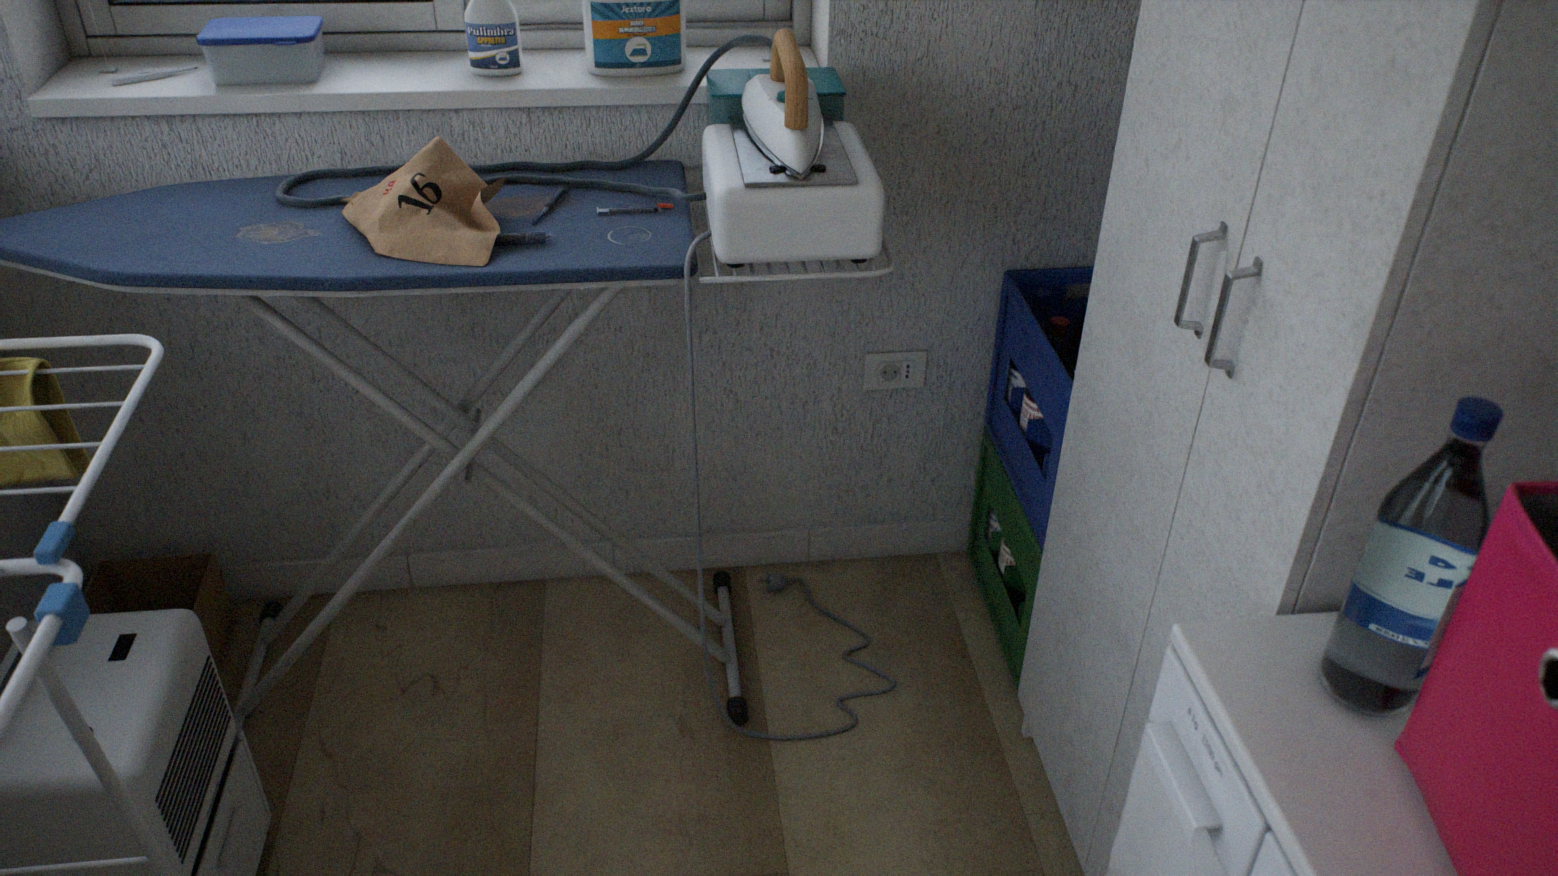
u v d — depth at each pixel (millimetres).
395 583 2425
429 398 1968
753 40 1790
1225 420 1296
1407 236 983
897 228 2136
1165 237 1419
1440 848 960
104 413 2142
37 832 1462
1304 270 1126
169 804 1539
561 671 2262
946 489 2483
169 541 2312
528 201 1799
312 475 2270
